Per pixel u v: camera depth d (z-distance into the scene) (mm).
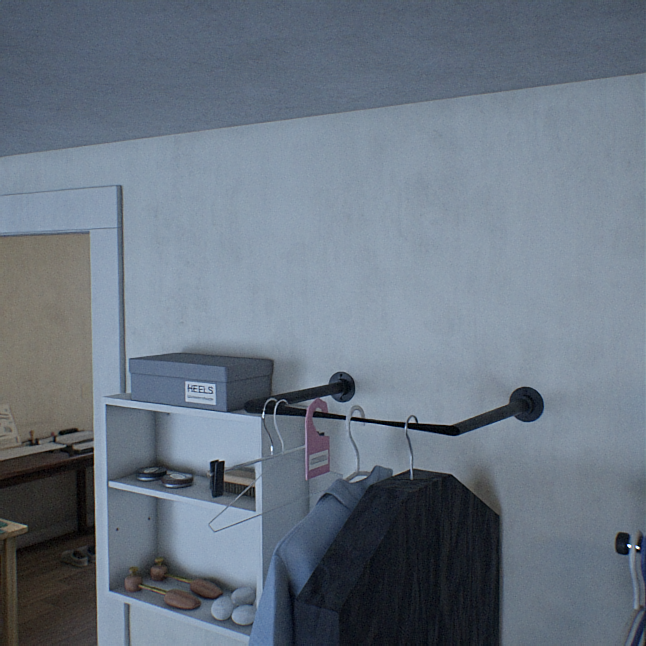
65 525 6120
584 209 1514
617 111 1473
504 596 1638
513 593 1627
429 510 1361
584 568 1545
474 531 1504
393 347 1756
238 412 1809
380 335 1773
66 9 1074
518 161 1581
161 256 2135
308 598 1189
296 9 1078
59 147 2307
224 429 2031
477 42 1241
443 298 1684
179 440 2120
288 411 1522
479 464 1656
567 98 1523
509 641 1636
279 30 1171
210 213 2033
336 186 1819
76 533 6136
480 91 1591
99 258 2244
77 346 6181
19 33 1183
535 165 1563
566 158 1529
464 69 1412
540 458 1583
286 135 1891
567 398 1548
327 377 1856
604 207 1494
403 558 1295
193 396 1864
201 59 1336
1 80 1479
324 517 1348
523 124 1572
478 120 1624
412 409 1737
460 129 1646
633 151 1461
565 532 1562
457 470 1684
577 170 1518
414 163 1708
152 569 2114
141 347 2193
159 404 1921
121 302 2218
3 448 5480
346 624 1167
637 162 1458
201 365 1841
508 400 1615
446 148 1665
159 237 2136
